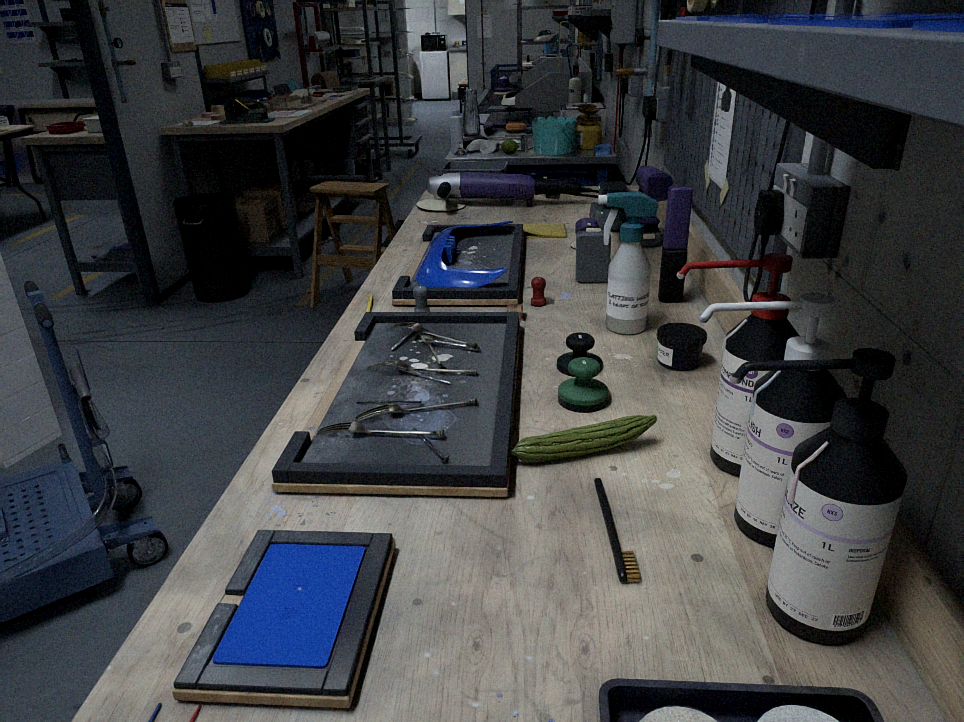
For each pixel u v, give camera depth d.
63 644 1.808
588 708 0.578
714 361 1.140
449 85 13.305
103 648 1.793
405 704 0.586
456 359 1.127
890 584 0.645
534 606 0.679
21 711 1.634
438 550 0.754
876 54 0.261
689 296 1.401
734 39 0.454
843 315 0.827
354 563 0.706
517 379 1.103
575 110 3.150
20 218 5.917
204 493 2.374
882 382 0.732
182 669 0.596
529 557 0.741
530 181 2.044
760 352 0.782
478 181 2.048
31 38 6.765
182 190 4.135
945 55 0.216
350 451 0.896
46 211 6.118
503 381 1.025
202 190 4.508
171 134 3.966
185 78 4.283
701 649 0.628
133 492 2.312
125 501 2.306
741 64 0.437
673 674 0.605
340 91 5.563
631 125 2.800
